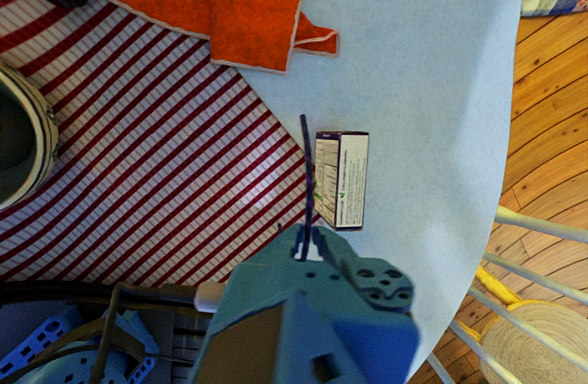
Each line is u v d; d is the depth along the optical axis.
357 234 0.347
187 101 0.288
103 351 0.103
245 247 0.328
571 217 1.314
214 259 0.326
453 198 0.355
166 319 0.283
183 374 0.306
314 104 0.309
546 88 1.162
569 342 0.838
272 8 0.266
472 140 0.343
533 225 0.499
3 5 0.256
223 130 0.299
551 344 0.445
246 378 0.057
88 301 0.269
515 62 1.121
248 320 0.075
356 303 0.090
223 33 0.269
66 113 0.275
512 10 0.317
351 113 0.316
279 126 0.306
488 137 0.346
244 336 0.070
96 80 0.272
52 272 0.304
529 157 1.220
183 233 0.315
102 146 0.286
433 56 0.316
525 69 1.133
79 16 0.260
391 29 0.303
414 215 0.352
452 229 0.364
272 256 0.136
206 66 0.284
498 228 1.272
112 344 0.219
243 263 0.123
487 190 0.361
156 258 0.317
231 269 0.331
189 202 0.310
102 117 0.280
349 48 0.302
